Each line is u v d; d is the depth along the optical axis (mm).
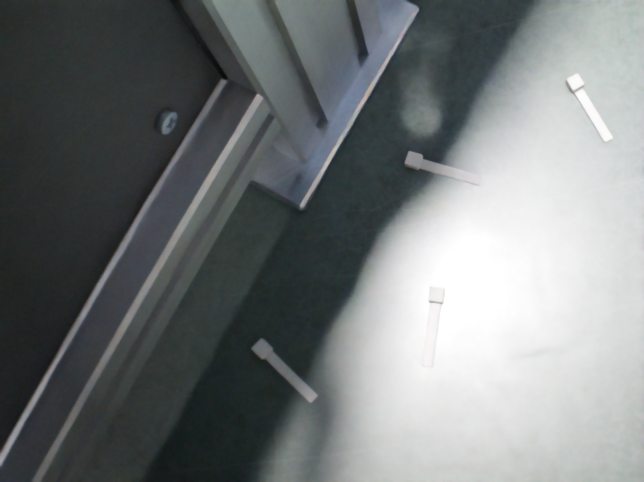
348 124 426
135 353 320
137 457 376
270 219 417
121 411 383
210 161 324
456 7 457
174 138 318
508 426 381
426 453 377
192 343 395
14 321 260
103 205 288
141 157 300
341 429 381
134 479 372
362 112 437
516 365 391
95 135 265
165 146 314
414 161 422
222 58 312
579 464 374
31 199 244
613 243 411
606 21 453
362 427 381
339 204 420
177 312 401
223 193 344
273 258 410
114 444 378
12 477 280
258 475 373
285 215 418
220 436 380
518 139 431
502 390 387
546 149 429
